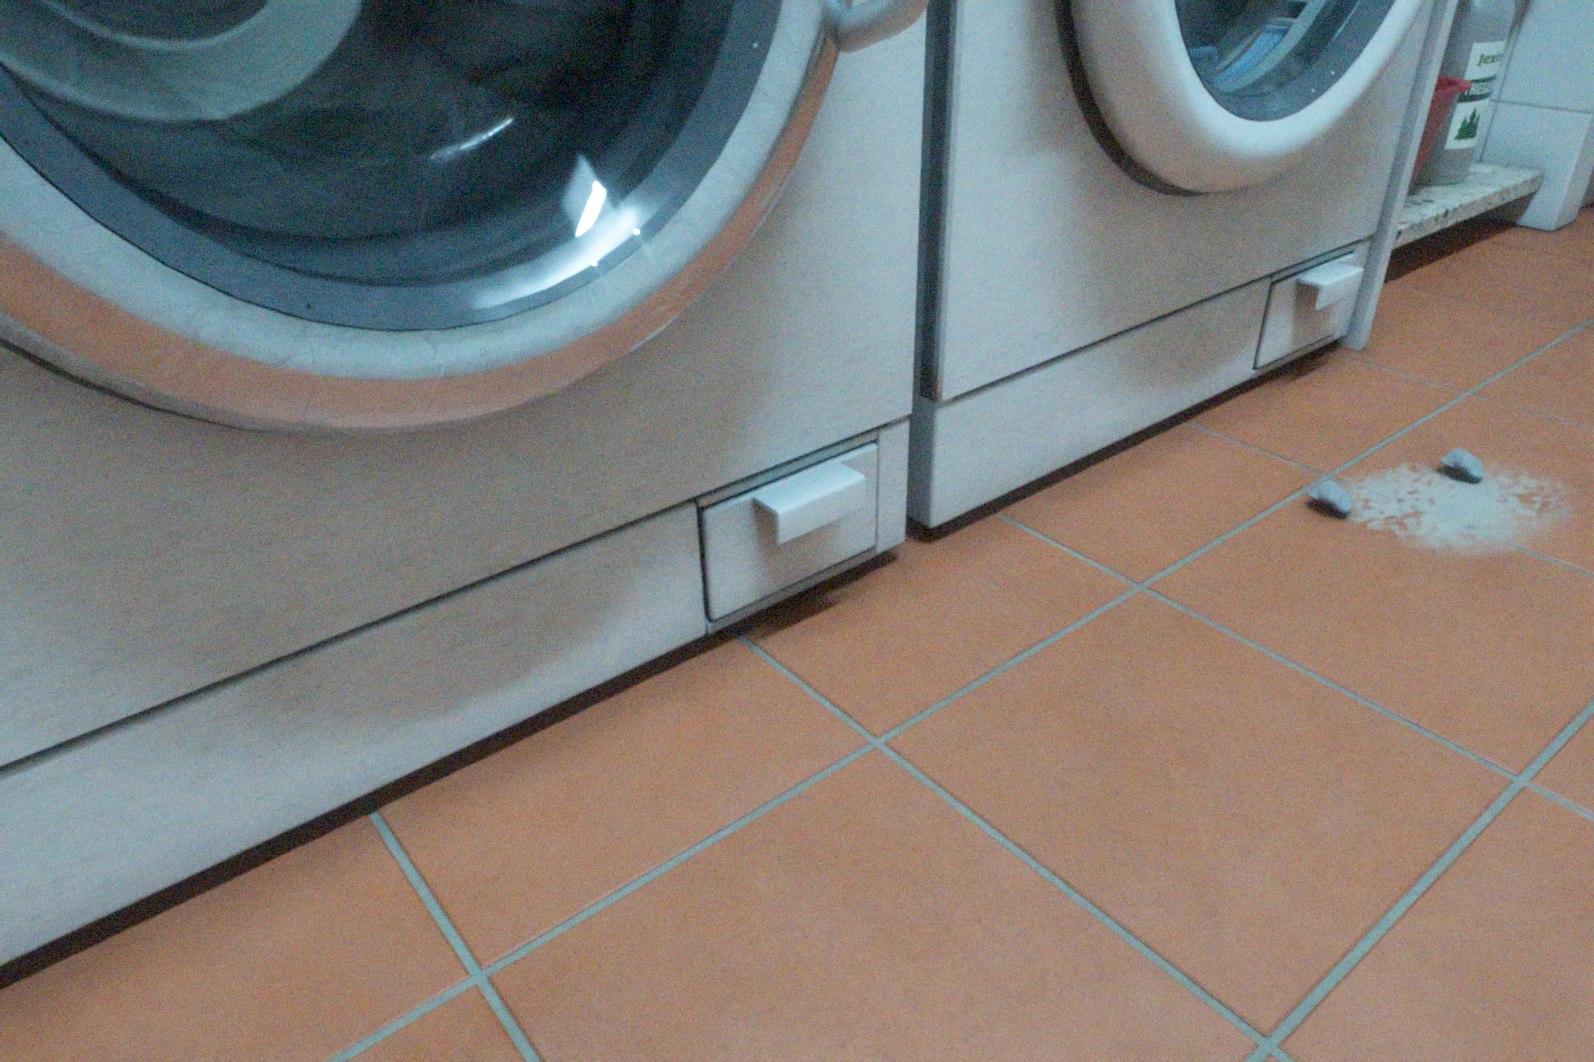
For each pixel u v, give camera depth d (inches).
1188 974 19.89
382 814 23.71
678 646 27.40
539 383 19.80
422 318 18.33
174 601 19.05
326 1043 19.09
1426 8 37.71
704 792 24.04
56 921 20.10
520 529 22.95
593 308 19.90
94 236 14.77
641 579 25.72
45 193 14.27
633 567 25.42
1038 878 21.83
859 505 27.79
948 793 23.92
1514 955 20.06
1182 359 37.00
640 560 25.47
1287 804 23.36
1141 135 28.85
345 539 20.58
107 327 15.16
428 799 24.05
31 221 14.15
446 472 21.35
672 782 24.33
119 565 18.25
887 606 29.89
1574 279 51.05
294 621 20.60
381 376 17.82
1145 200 32.02
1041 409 33.06
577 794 24.08
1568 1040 18.61
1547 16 54.22
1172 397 37.59
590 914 21.38
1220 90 30.58
